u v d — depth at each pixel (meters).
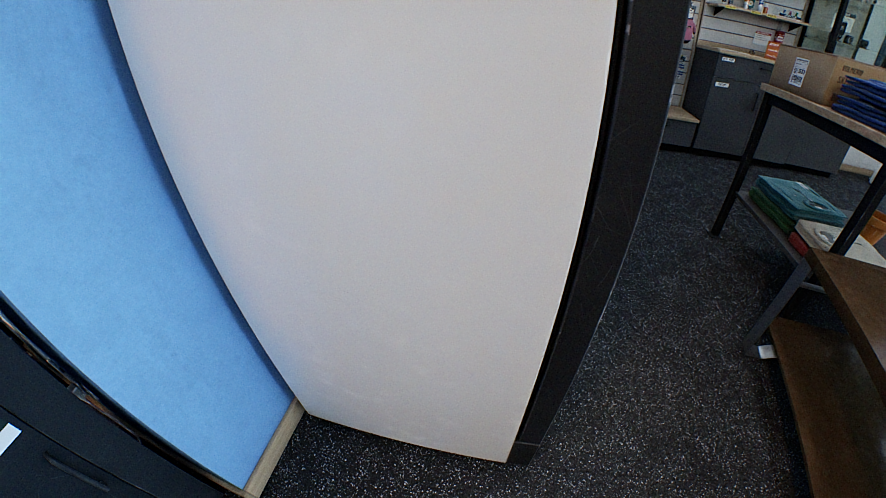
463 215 0.345
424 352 0.513
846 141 0.667
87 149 0.325
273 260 0.472
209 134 0.359
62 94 0.279
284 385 0.827
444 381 0.554
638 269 1.314
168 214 0.468
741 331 1.000
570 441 0.796
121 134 0.368
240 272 0.517
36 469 0.306
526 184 0.306
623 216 0.297
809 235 0.871
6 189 0.239
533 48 0.233
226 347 0.621
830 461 0.482
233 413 0.641
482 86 0.262
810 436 0.540
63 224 0.309
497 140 0.287
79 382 0.587
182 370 0.513
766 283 1.173
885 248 0.895
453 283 0.407
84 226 0.336
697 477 0.659
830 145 1.889
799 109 0.860
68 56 0.273
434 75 0.265
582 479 0.712
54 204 0.295
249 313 0.594
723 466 0.664
